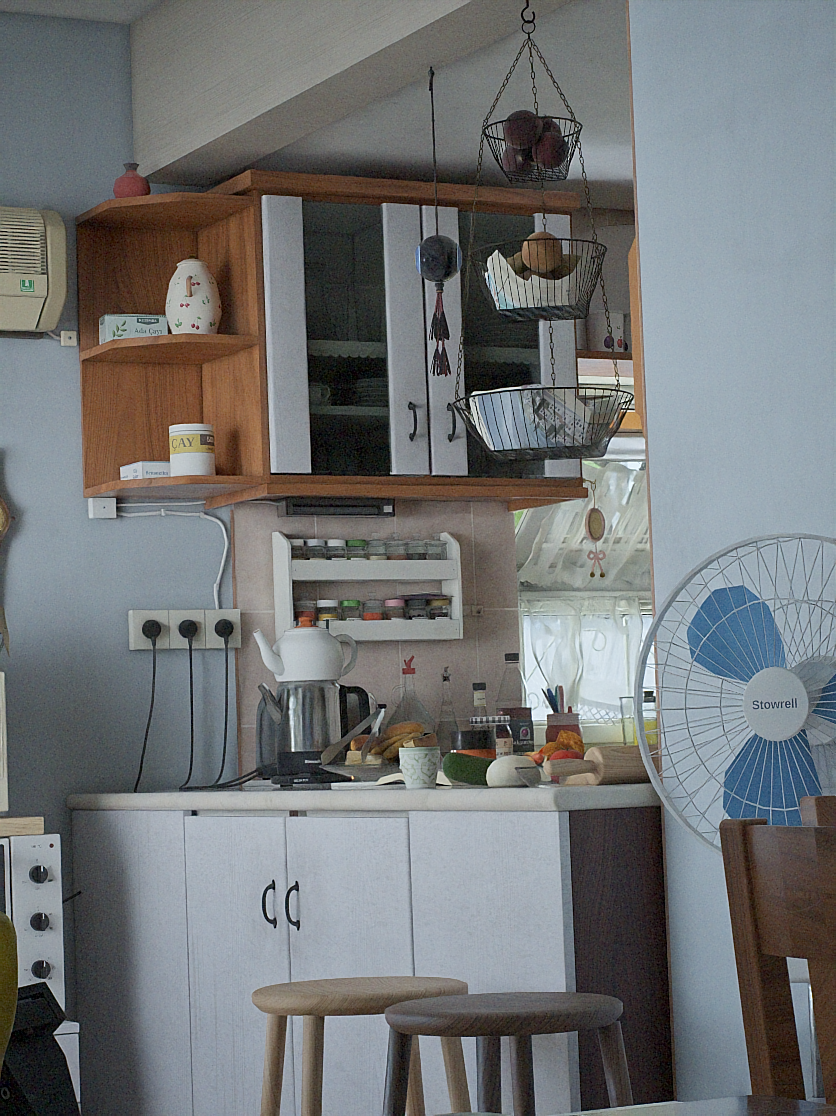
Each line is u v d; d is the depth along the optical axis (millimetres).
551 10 4696
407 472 5837
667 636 4045
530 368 6232
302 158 5852
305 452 5728
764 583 3826
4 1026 975
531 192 6018
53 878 5248
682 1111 1803
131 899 5466
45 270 5649
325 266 6139
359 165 5943
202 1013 5147
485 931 4186
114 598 5856
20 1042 1225
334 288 6146
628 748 4087
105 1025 5591
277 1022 4073
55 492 5813
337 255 6156
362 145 5749
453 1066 3936
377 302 6073
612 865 4030
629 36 4137
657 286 4070
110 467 5863
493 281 4525
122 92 5961
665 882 4047
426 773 4538
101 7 5841
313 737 5540
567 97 5393
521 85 5281
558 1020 3525
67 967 5739
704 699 3959
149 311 5935
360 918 4561
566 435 4457
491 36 4852
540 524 6348
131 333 5822
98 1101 5625
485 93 5334
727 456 3907
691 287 3989
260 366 5718
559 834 3993
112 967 5557
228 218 5856
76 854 5739
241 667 5981
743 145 3872
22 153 5841
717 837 3929
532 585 6462
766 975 2031
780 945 1998
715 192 3934
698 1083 3972
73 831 5754
